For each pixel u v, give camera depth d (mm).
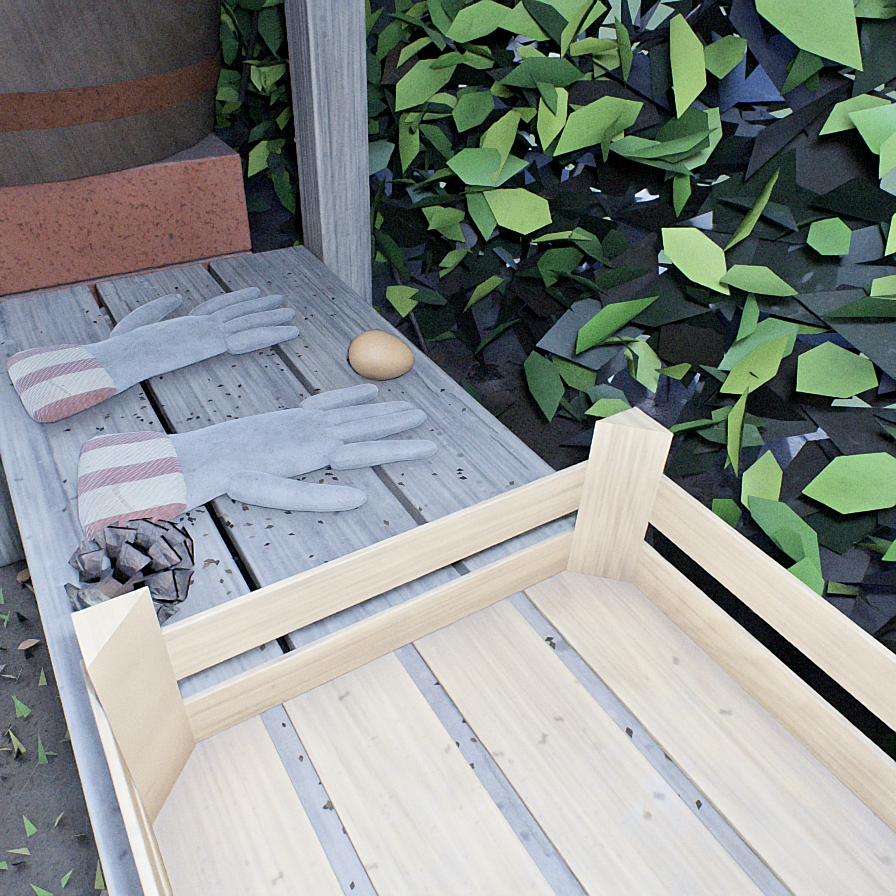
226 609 329
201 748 368
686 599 425
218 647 339
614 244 757
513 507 403
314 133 753
